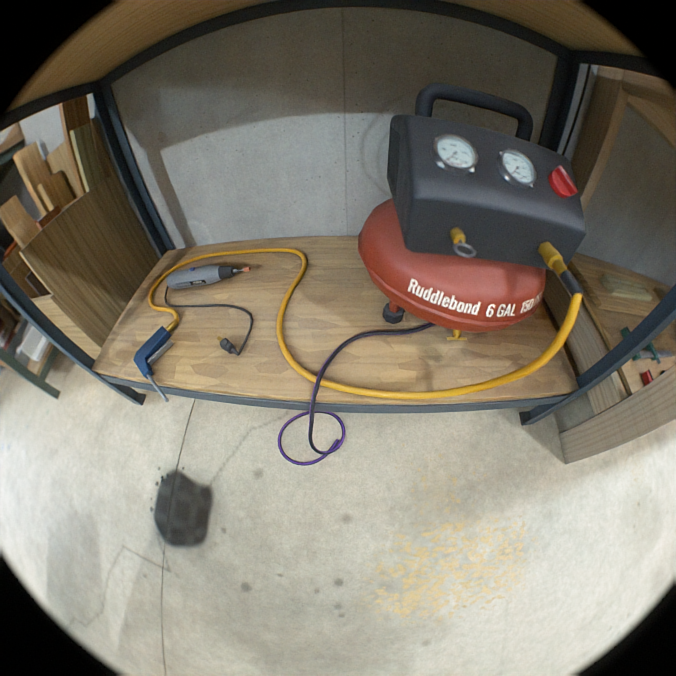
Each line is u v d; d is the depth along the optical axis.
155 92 0.281
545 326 0.453
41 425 0.450
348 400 0.375
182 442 0.504
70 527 0.282
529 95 0.281
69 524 0.286
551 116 0.297
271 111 0.383
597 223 0.488
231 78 0.304
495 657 0.164
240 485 0.454
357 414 0.558
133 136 0.356
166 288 0.520
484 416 0.539
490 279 0.279
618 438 0.287
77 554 0.239
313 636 0.251
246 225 0.635
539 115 0.311
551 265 0.222
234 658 0.187
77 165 0.290
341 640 0.246
